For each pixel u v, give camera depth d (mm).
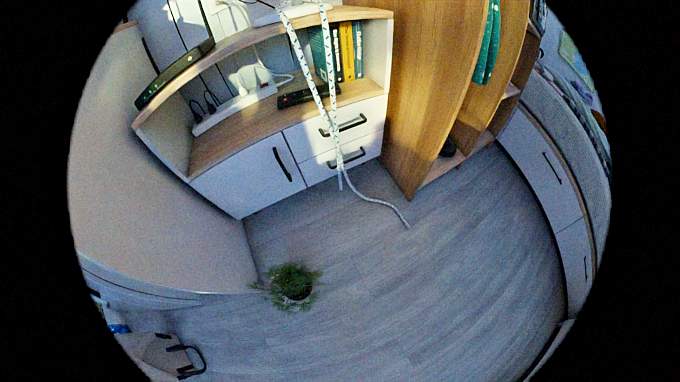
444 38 212
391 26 272
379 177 756
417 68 329
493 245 540
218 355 368
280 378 347
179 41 236
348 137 527
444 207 660
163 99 179
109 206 90
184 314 454
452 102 292
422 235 617
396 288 533
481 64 216
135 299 155
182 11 156
